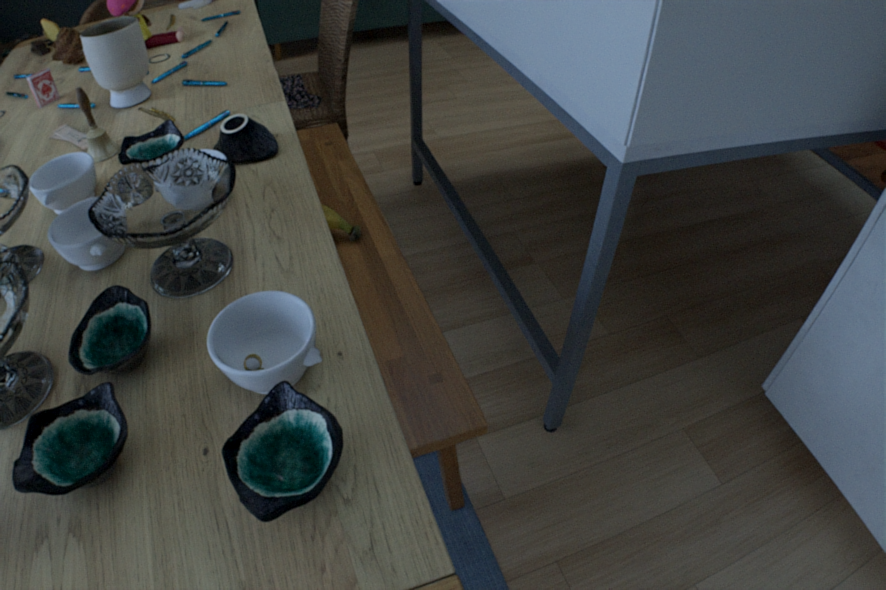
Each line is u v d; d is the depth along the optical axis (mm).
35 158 1088
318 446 581
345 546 533
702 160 919
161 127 1026
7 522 522
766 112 863
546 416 1443
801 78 831
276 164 1030
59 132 1150
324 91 1910
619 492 1343
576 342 1190
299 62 3269
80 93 973
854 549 1190
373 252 1285
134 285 795
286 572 512
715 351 1668
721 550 1222
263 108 1204
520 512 1310
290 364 609
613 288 1864
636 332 1724
